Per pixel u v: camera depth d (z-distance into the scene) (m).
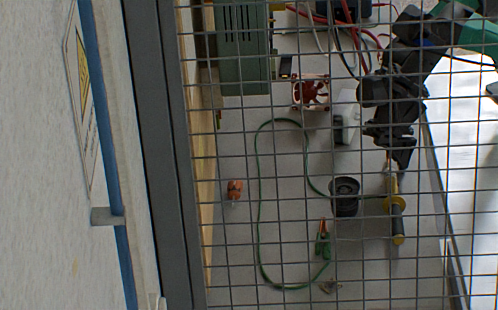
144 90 2.204
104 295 1.811
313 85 3.254
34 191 1.380
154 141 2.266
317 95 3.326
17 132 1.311
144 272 2.126
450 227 2.999
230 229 2.941
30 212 1.355
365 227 2.918
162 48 2.184
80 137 1.660
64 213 1.543
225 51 2.590
